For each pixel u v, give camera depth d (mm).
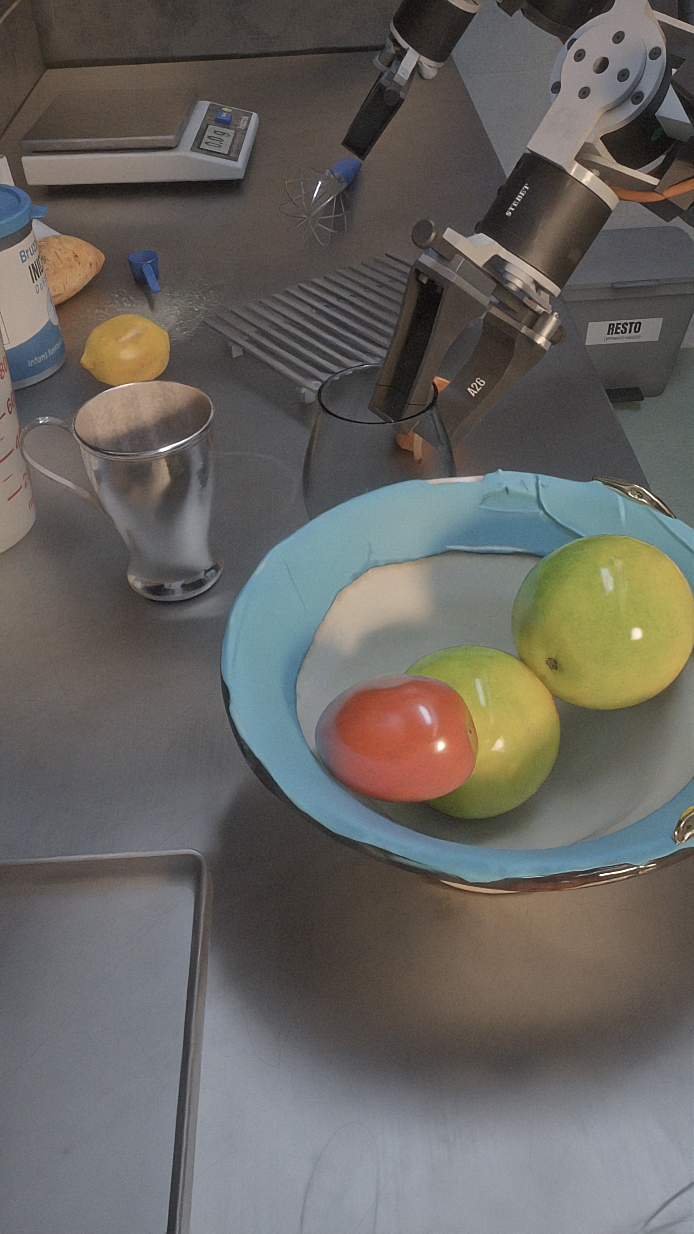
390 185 1085
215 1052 390
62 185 1121
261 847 459
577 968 409
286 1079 381
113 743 509
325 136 1217
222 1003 404
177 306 886
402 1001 401
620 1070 378
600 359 2369
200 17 1487
